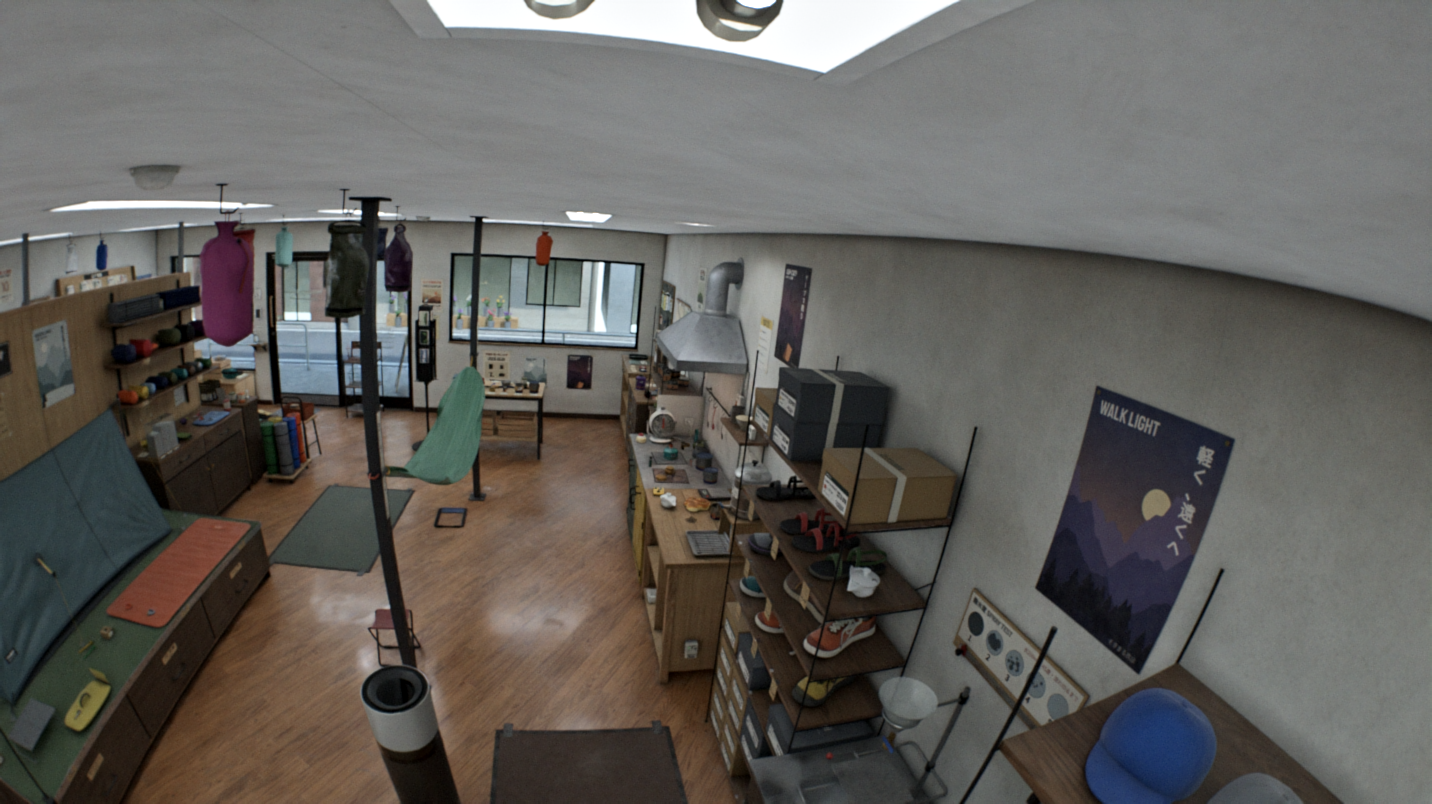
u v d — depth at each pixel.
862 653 1.671
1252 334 0.672
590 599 3.659
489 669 2.840
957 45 0.238
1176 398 0.839
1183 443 0.817
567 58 0.337
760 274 3.332
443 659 2.834
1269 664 0.562
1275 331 0.625
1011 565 1.267
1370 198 0.178
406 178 1.175
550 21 0.271
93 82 0.198
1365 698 0.354
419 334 5.406
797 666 1.914
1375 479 0.426
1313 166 0.193
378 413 2.110
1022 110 0.312
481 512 4.600
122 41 0.163
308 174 0.988
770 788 1.459
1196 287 0.788
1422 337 0.343
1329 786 0.354
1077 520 1.070
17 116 0.175
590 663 3.042
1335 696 0.414
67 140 0.303
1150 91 0.213
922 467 1.505
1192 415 0.801
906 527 1.465
